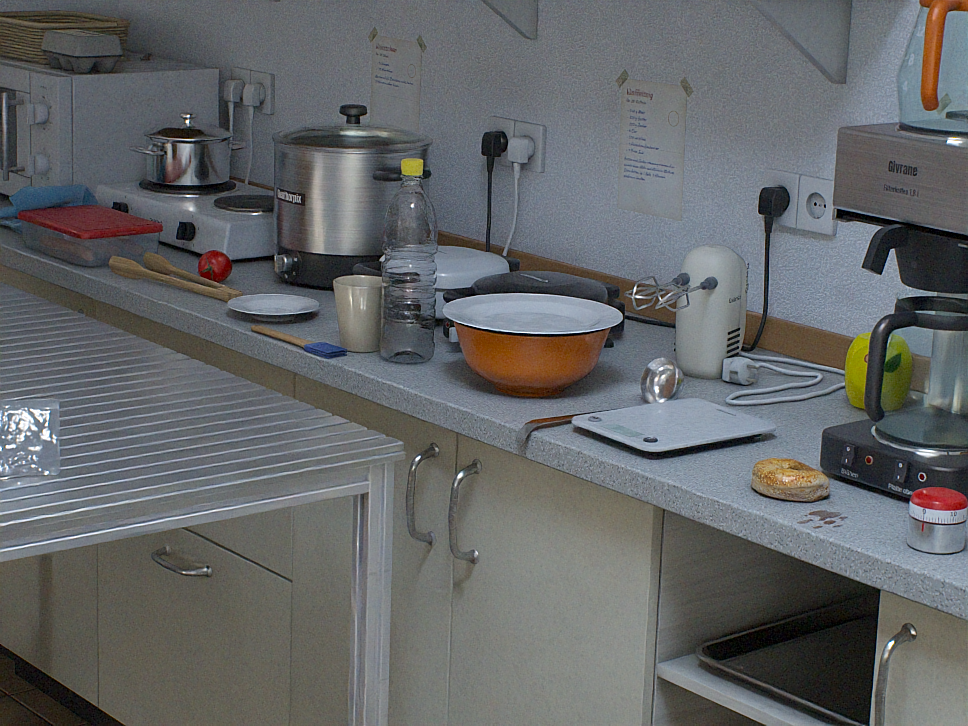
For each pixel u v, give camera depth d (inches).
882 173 98.58
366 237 139.70
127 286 140.42
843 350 124.37
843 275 124.62
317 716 131.06
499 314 119.64
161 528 103.71
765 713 102.31
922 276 99.43
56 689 163.86
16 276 154.59
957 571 90.89
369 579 112.24
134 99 164.91
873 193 99.14
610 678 109.50
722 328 120.58
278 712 134.46
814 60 120.82
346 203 139.02
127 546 146.82
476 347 115.22
